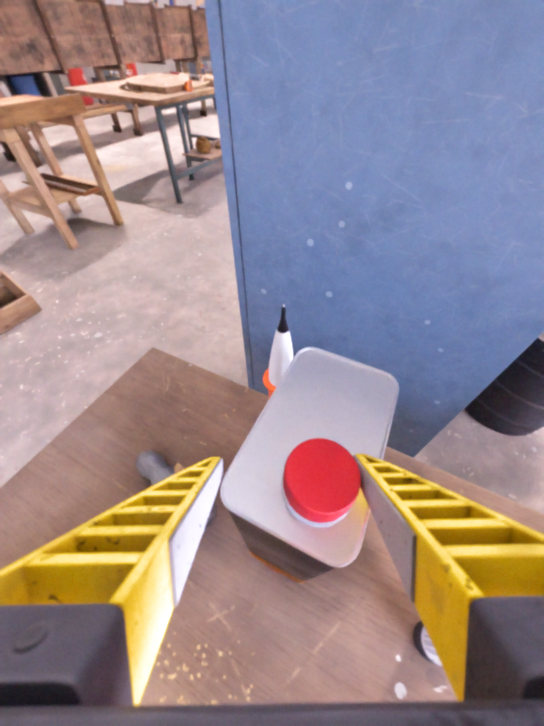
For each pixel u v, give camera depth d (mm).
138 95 2327
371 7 230
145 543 76
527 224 281
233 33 279
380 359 492
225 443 343
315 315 487
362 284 407
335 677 222
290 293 478
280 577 261
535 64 215
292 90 289
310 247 402
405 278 373
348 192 332
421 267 354
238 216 422
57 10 3158
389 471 118
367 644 234
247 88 305
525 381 1064
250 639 235
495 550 65
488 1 205
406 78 249
